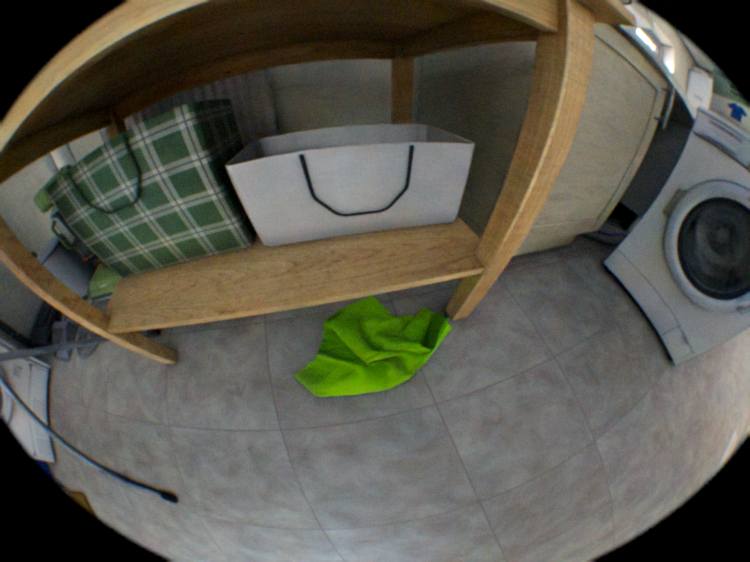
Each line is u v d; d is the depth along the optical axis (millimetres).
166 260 365
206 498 164
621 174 398
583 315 546
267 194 315
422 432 364
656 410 249
